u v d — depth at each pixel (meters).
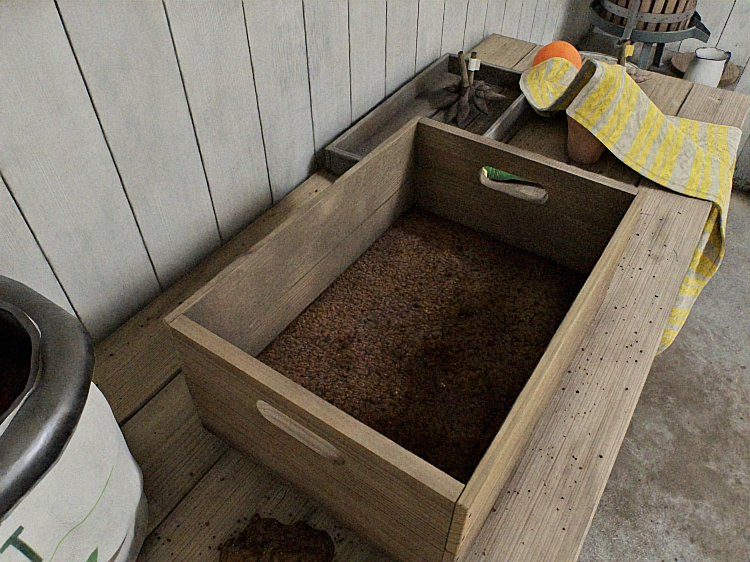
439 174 0.823
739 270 2.090
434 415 0.625
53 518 0.414
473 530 0.512
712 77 1.878
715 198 0.976
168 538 0.577
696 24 1.881
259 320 0.655
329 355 0.687
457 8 1.283
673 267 0.862
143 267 0.785
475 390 0.653
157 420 0.672
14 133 0.568
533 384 0.483
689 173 0.995
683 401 1.692
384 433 0.609
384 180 0.776
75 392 0.400
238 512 0.596
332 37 0.940
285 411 0.491
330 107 1.014
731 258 2.136
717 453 1.574
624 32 1.798
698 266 1.123
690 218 0.945
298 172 1.009
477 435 0.610
